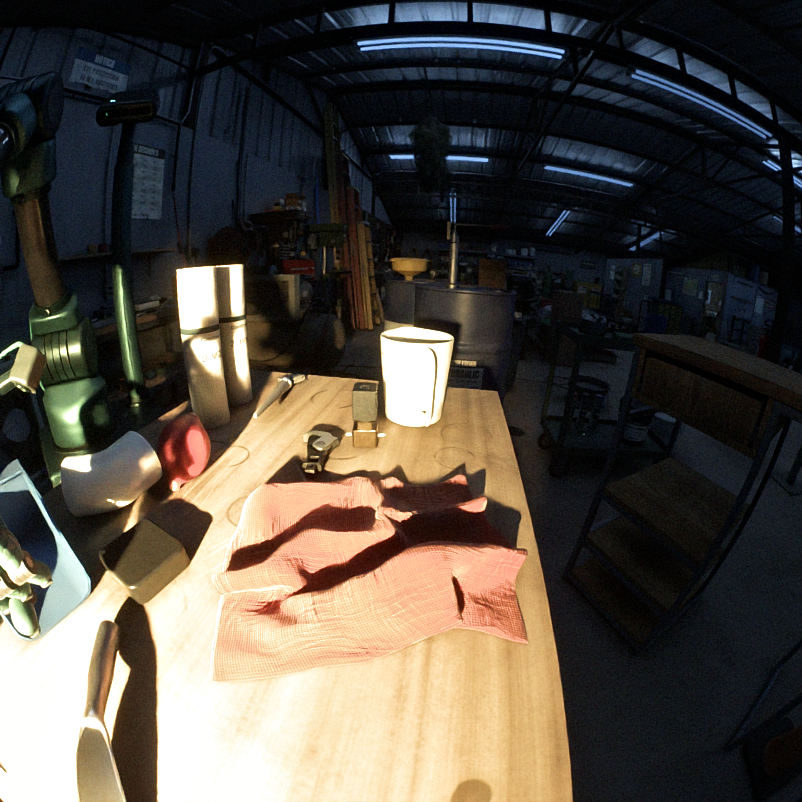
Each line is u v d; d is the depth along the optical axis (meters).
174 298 2.172
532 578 0.264
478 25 1.576
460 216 11.046
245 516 0.300
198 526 0.295
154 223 2.053
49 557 0.188
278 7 1.689
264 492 0.316
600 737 0.537
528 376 3.734
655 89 2.714
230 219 3.038
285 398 0.627
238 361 0.565
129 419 0.601
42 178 0.237
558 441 1.769
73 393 0.453
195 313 0.432
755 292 7.468
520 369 3.980
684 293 10.230
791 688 0.338
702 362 0.666
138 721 0.101
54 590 0.160
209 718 0.125
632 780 0.365
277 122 3.528
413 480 0.408
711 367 0.641
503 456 0.466
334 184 5.027
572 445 1.845
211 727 0.119
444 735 0.138
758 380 0.516
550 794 0.089
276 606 0.220
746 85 1.350
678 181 5.692
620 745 0.490
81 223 1.382
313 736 0.131
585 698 0.679
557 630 0.950
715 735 0.373
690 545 0.700
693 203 6.353
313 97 4.135
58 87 0.174
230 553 0.268
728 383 0.910
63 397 0.438
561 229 10.759
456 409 0.616
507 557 0.259
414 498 0.372
